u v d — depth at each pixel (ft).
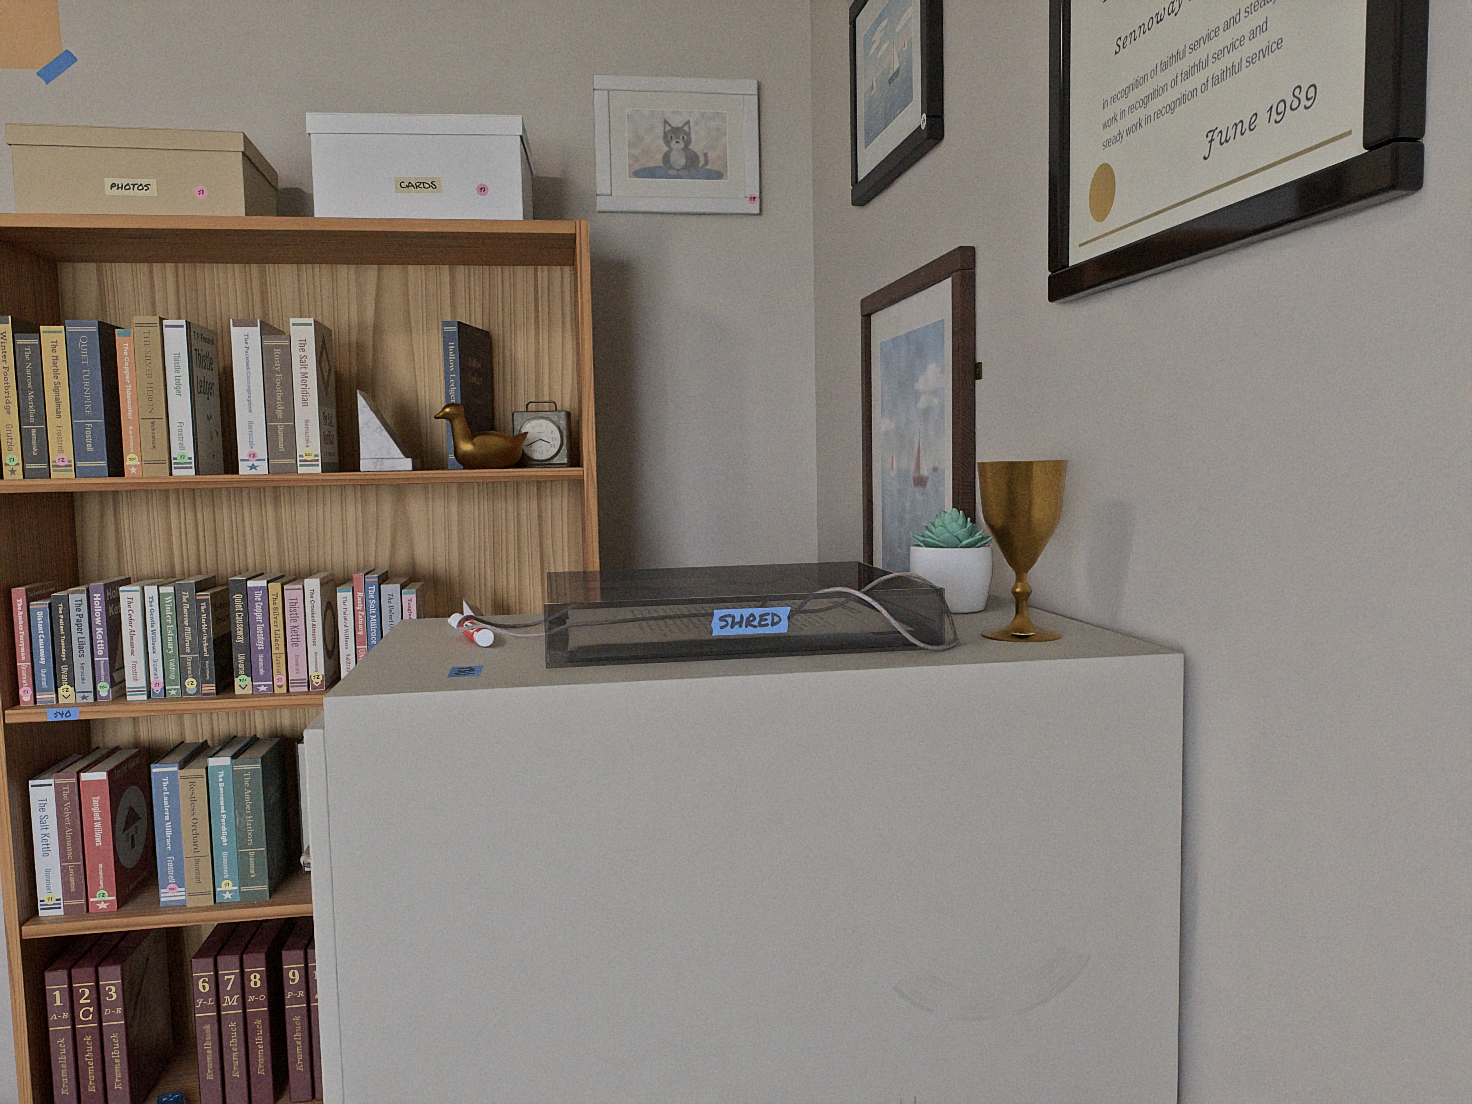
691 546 6.753
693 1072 2.651
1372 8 2.038
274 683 5.534
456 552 6.445
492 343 6.381
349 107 6.237
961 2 4.220
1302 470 2.378
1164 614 2.943
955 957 2.735
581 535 6.553
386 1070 2.532
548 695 2.521
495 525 6.468
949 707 2.679
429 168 5.441
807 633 2.909
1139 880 2.798
